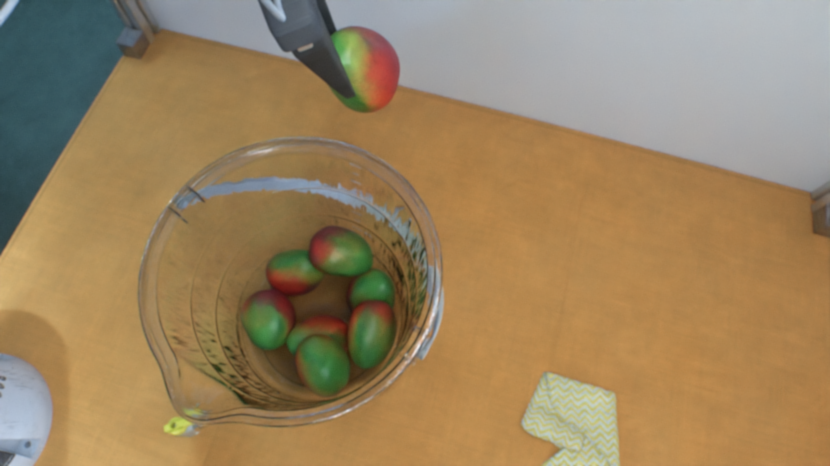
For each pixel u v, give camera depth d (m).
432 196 0.870
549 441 0.730
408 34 0.828
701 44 0.689
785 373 0.774
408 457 0.717
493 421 0.738
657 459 0.724
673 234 0.857
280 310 0.723
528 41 0.772
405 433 0.729
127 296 0.790
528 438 0.731
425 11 0.775
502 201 0.870
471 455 0.720
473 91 0.911
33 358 0.750
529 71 0.828
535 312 0.800
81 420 0.720
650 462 0.722
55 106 1.896
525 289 0.814
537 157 0.904
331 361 0.622
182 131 0.903
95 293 0.790
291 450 0.716
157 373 0.748
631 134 0.896
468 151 0.904
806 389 0.766
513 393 0.754
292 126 0.913
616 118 0.870
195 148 0.891
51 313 0.776
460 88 0.913
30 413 0.685
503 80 0.864
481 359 0.771
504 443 0.727
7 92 1.914
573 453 0.715
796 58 0.664
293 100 0.934
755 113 0.771
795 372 0.775
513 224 0.855
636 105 0.829
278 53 0.963
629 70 0.767
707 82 0.745
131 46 0.927
